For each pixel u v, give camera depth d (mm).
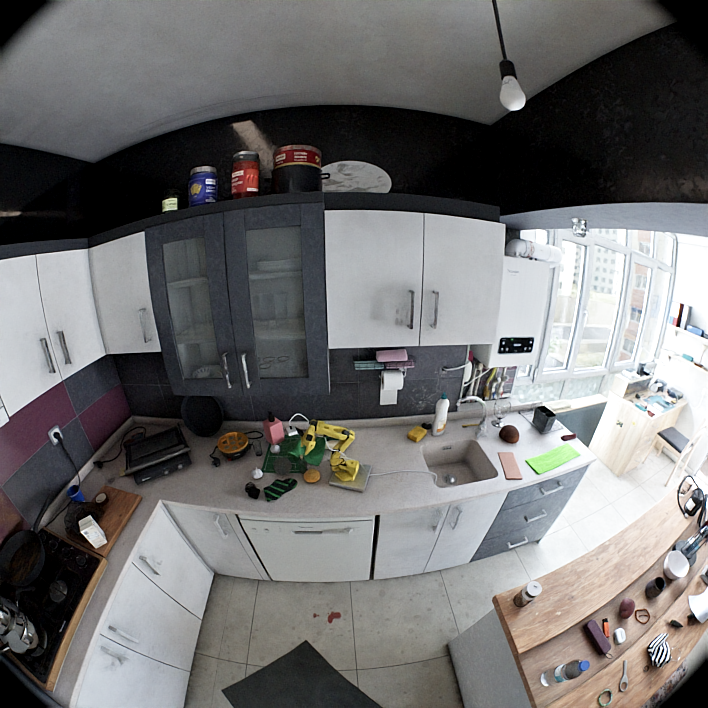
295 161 792
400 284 946
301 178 816
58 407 803
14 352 427
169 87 541
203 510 955
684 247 1364
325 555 1105
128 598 504
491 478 1147
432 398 1502
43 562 335
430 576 1319
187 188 1012
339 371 1402
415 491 1050
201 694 475
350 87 781
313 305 952
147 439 1122
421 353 1398
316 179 852
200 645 766
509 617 501
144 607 557
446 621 1002
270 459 1241
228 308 931
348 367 1398
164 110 679
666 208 322
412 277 939
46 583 293
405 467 1196
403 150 1033
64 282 657
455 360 1427
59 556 423
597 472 1853
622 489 1548
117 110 529
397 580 1316
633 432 1606
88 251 770
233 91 702
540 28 258
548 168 707
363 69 651
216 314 935
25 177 421
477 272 944
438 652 821
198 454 1228
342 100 889
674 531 469
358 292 947
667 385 1808
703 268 1157
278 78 673
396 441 1385
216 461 1152
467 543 1185
